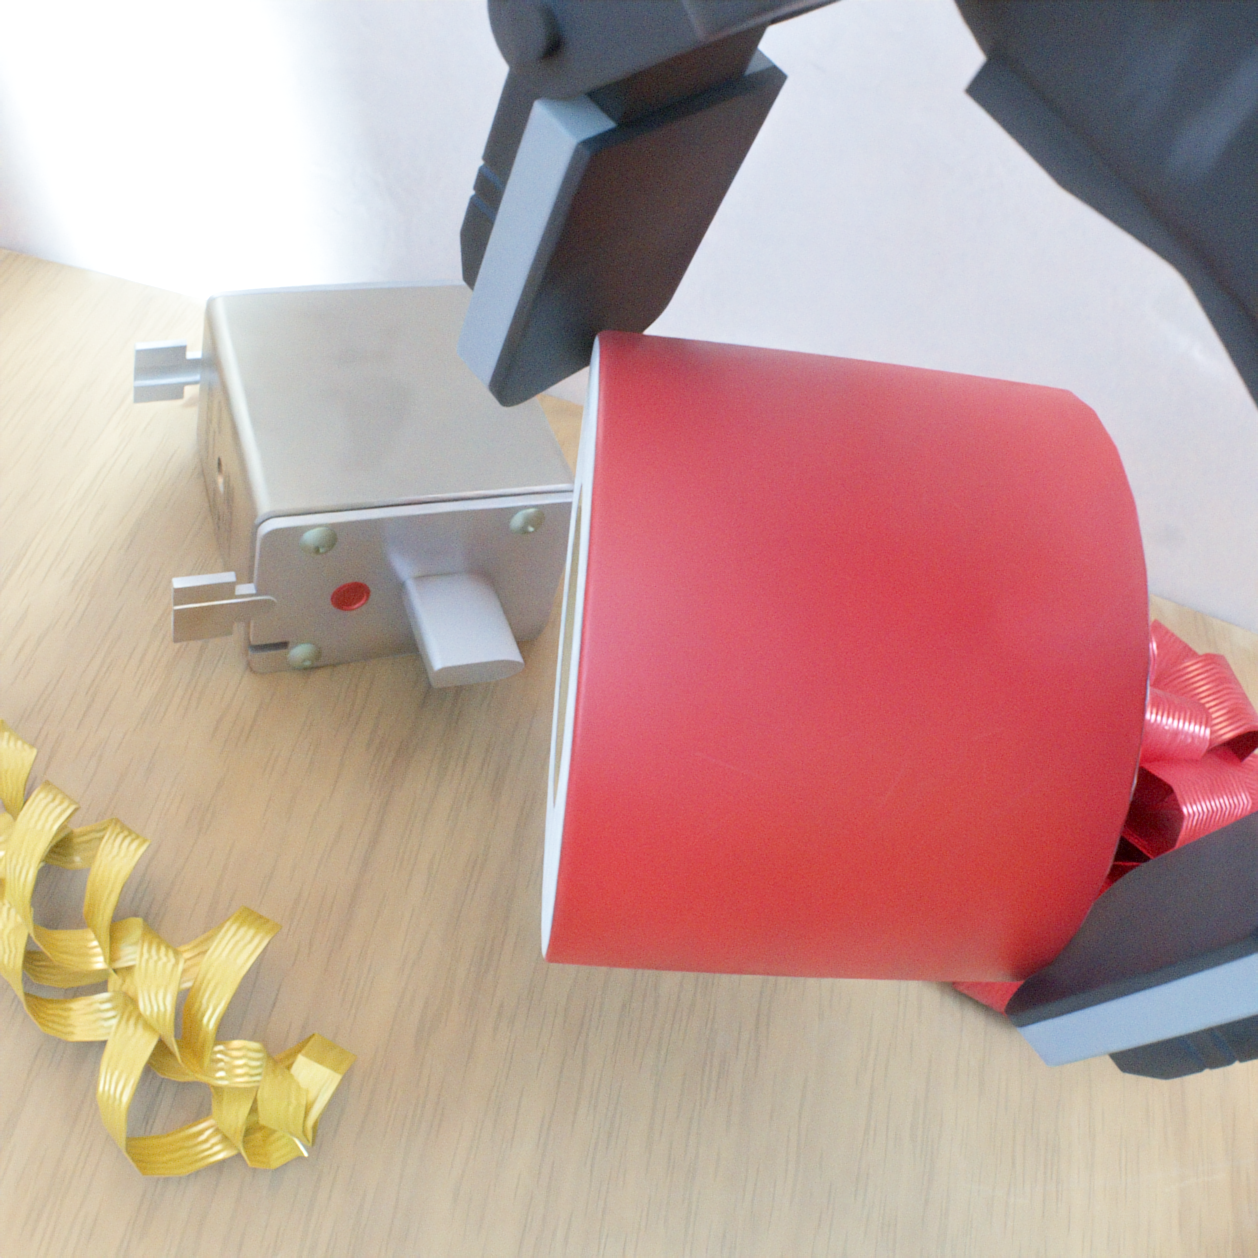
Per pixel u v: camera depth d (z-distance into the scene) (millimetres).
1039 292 210
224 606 169
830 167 201
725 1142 155
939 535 100
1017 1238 154
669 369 107
